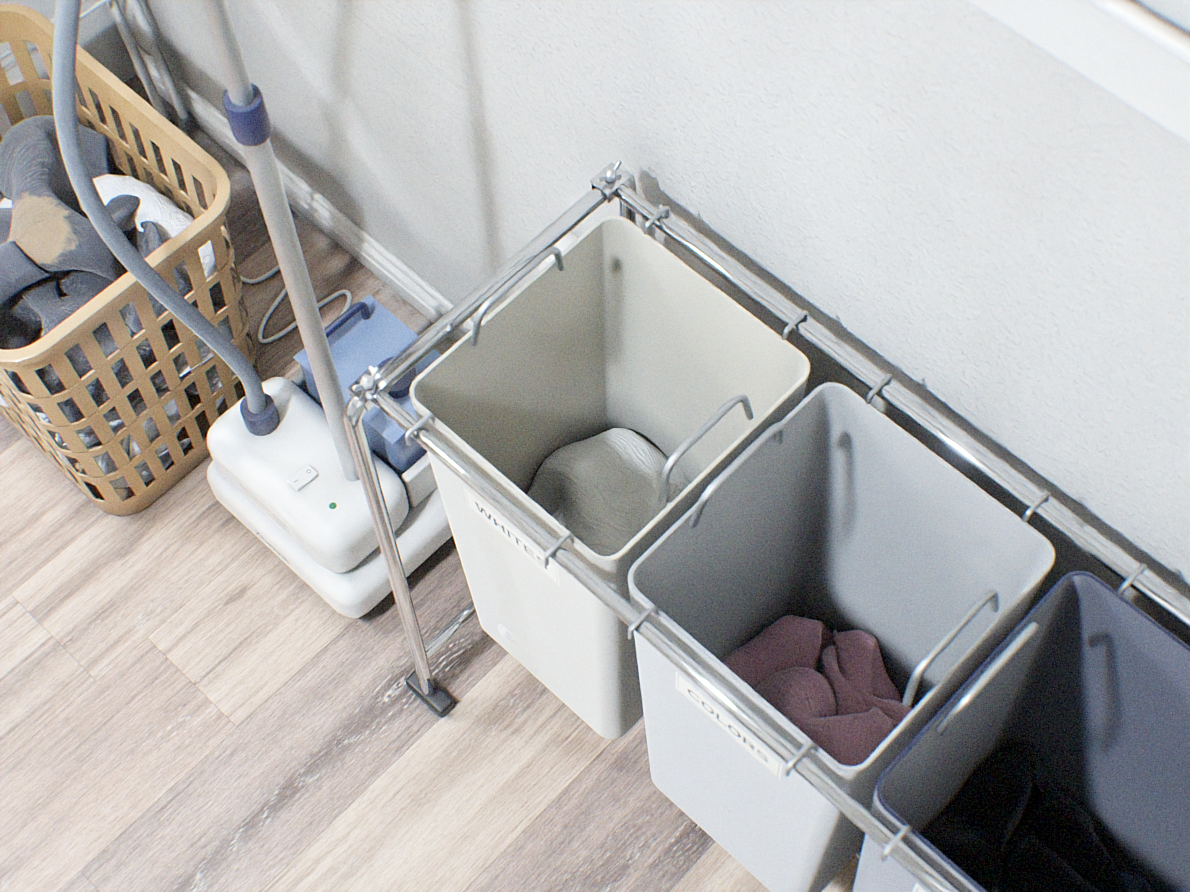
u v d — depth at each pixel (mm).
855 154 1577
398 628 2425
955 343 1667
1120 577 1599
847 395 1704
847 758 1850
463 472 1654
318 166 2594
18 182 2276
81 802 2320
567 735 2349
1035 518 1780
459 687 2383
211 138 2827
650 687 1792
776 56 1563
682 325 1854
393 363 1714
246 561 2477
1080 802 1914
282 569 2470
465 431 1855
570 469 2011
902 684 2044
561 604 1822
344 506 2252
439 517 2379
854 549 1907
